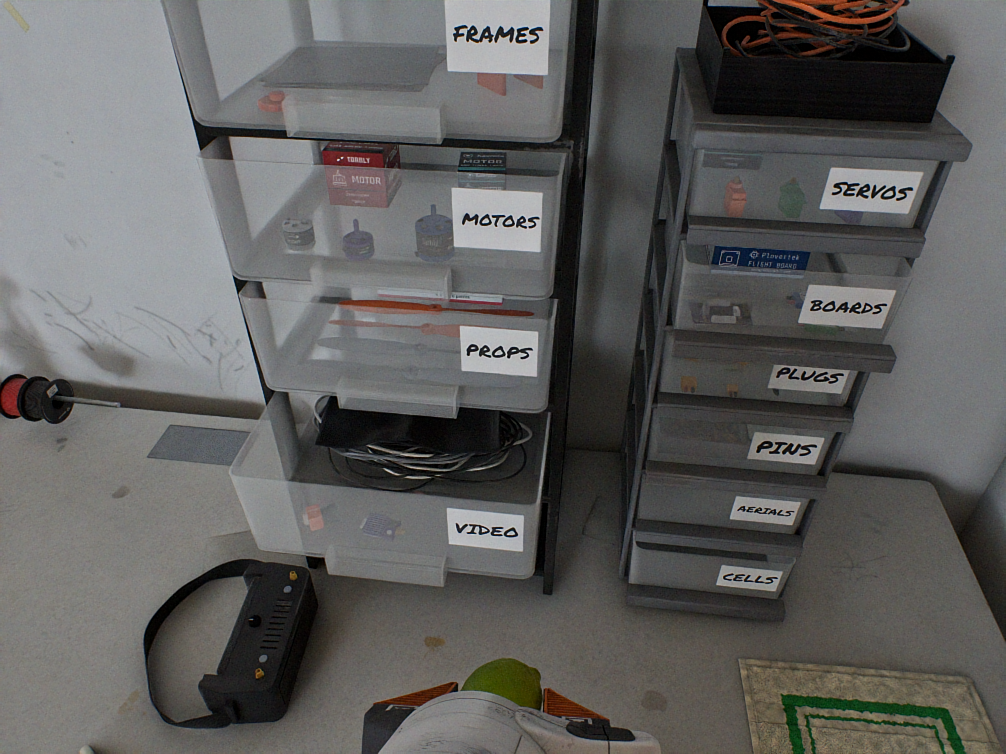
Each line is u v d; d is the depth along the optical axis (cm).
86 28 90.0
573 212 59.9
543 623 89.0
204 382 124.3
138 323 118.6
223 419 118.5
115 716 79.8
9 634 87.6
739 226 60.4
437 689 52.5
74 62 93.0
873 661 85.1
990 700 81.4
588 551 97.6
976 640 87.3
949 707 80.3
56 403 112.8
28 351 126.8
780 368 70.3
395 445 78.3
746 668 83.9
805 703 80.6
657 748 32.2
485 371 67.6
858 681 82.7
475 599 91.7
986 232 87.2
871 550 97.9
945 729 78.4
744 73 57.1
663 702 81.1
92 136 99.1
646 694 81.9
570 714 45.7
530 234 57.3
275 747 77.2
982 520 110.7
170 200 103.2
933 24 75.1
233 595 92.0
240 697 75.7
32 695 81.6
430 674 83.7
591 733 33.0
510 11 48.1
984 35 74.9
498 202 56.0
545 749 30.9
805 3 60.8
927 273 91.5
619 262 97.6
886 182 58.2
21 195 106.9
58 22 90.2
